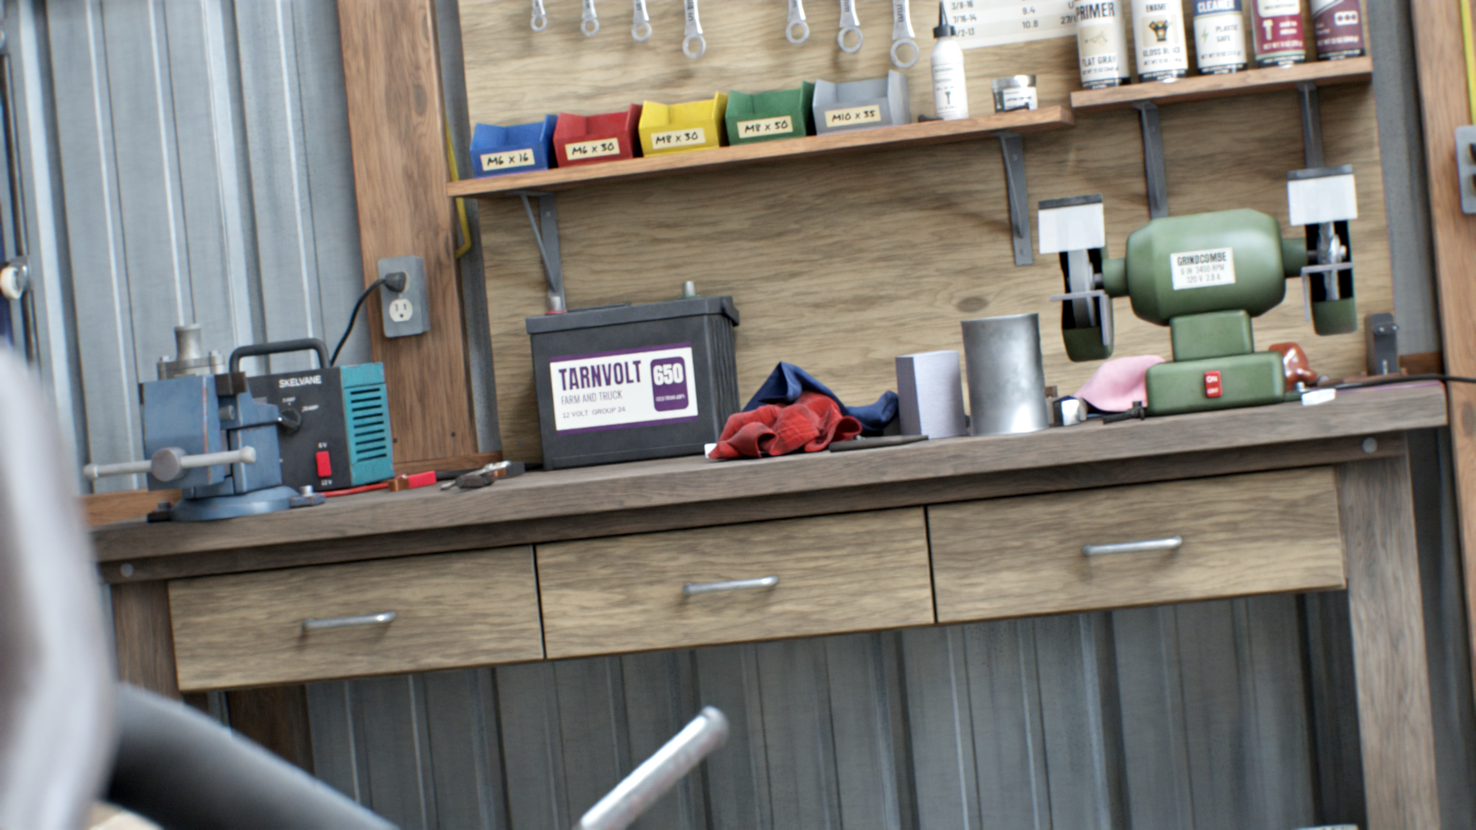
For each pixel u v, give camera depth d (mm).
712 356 4320
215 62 4710
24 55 4770
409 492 4185
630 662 4613
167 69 4724
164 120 4729
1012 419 3911
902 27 4396
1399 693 3823
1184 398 3888
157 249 4738
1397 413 3732
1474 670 4188
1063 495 3878
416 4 4595
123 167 4743
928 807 4531
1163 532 3855
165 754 538
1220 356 3907
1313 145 4257
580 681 4631
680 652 4617
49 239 4786
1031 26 4393
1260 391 3868
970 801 4521
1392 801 3831
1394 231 4355
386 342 4629
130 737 541
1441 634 4368
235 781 529
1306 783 4416
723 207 4497
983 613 3906
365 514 4007
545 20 4510
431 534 4031
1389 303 4308
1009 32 4400
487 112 4563
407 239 4615
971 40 4411
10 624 346
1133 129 4370
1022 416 3913
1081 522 3875
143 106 4732
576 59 4532
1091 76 4271
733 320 4447
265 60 4688
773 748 4575
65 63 4755
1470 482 4176
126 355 4759
